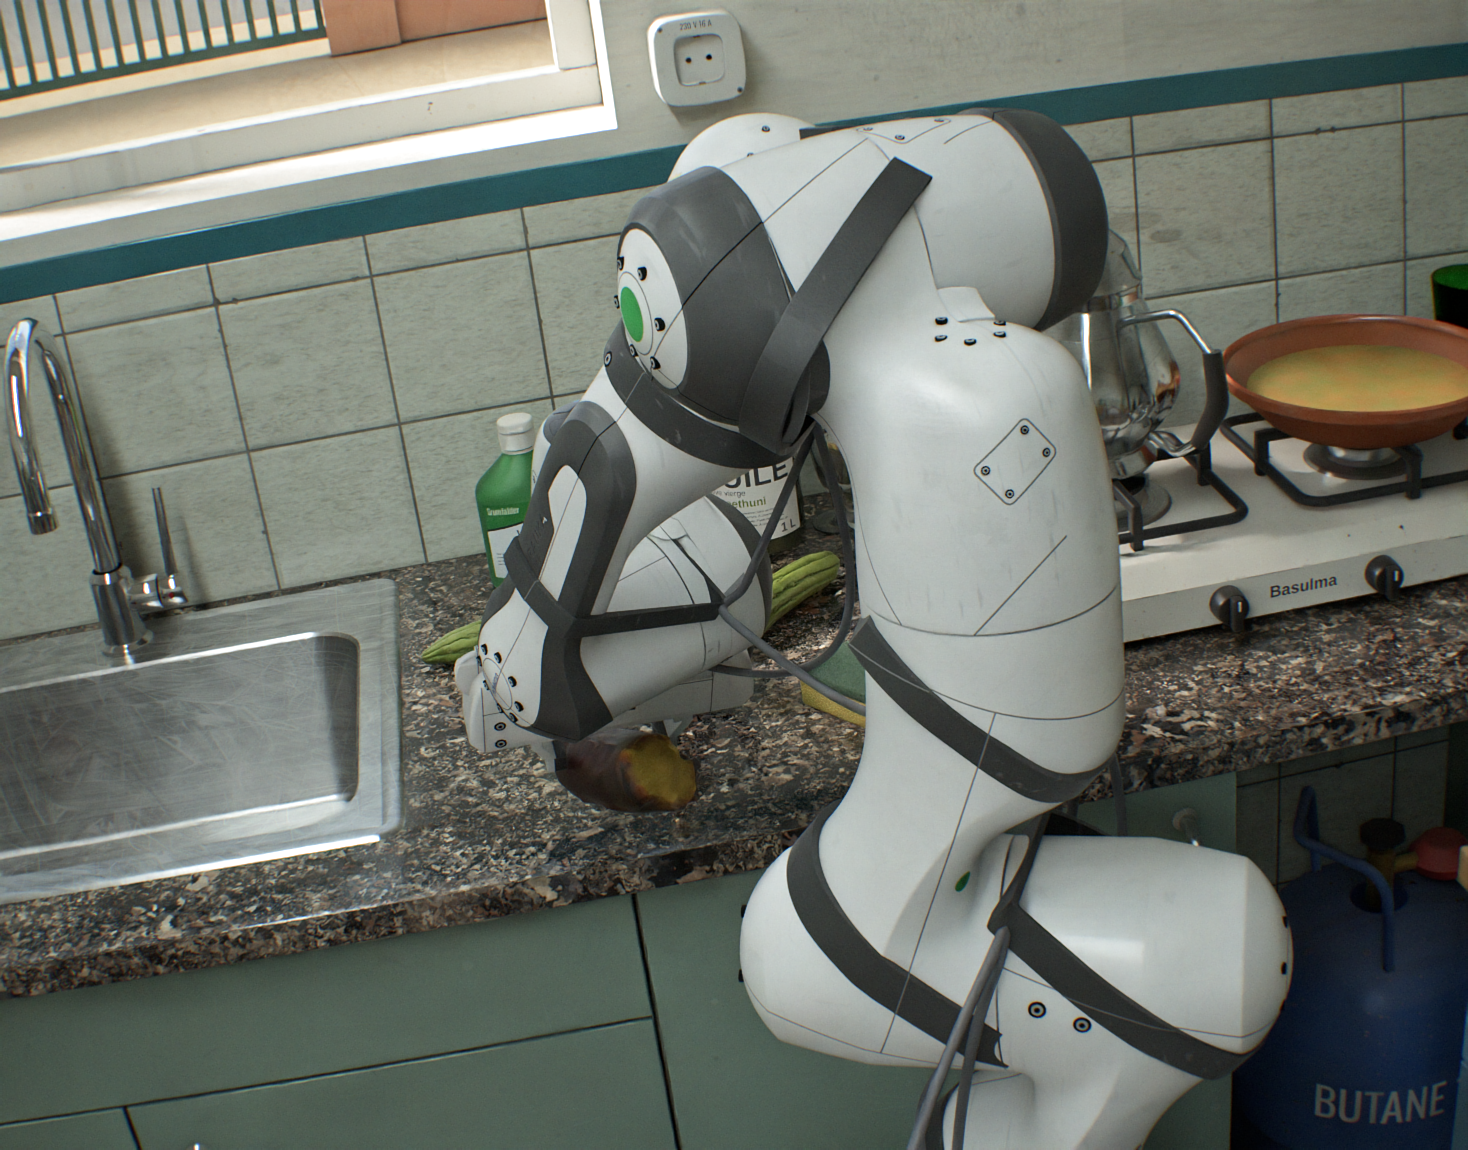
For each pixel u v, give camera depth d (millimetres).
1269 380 1773
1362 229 1985
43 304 1801
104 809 1877
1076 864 872
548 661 1105
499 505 1845
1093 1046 854
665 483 1001
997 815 814
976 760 802
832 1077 1603
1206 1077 858
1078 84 1884
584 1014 1538
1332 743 1502
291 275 1831
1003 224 812
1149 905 848
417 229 1833
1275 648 1603
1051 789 805
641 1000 1541
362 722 1677
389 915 1428
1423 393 1703
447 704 1693
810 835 895
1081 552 778
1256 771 2234
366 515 1939
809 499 1999
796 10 1814
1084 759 813
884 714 827
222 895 1456
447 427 1916
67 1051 1480
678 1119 1596
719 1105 1596
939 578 775
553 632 1088
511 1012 1527
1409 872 1987
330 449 1906
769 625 1735
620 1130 1591
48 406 1841
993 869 877
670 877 1452
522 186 1833
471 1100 1556
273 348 1856
